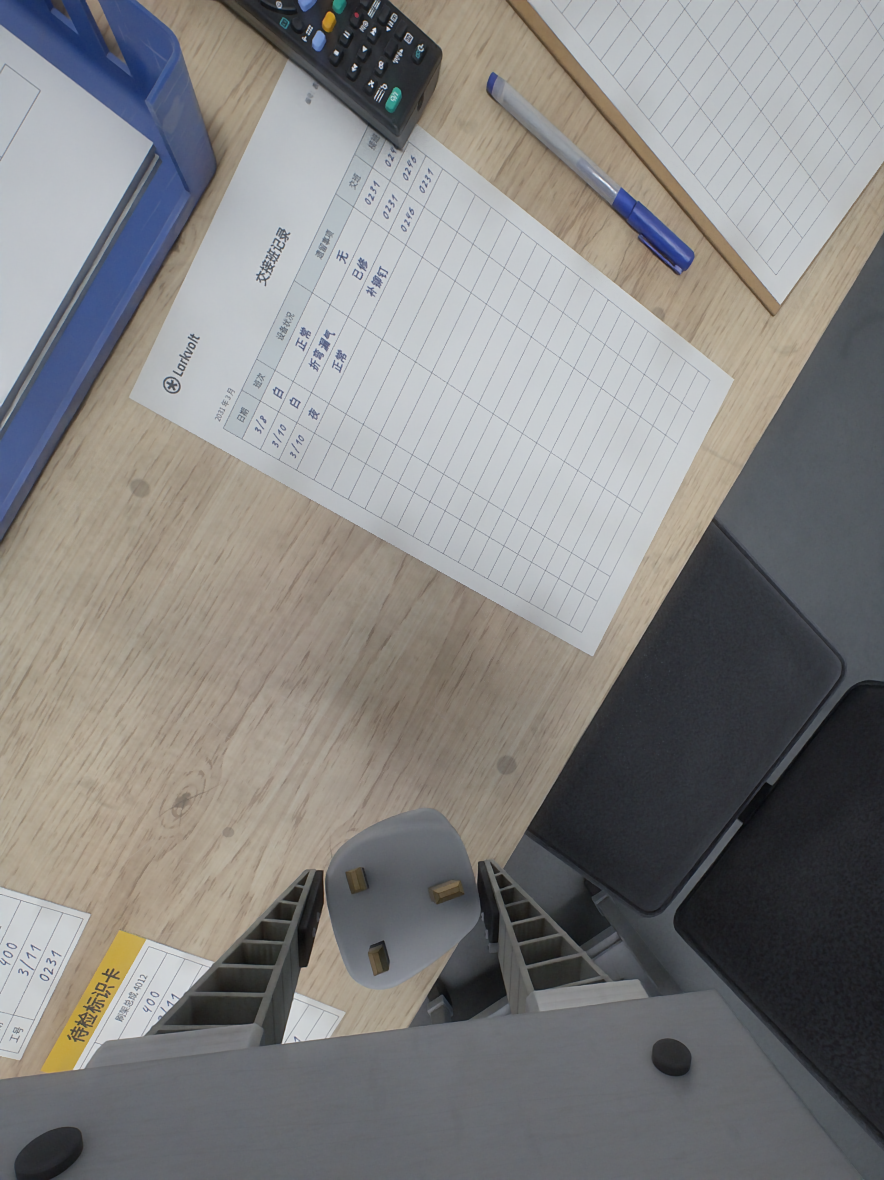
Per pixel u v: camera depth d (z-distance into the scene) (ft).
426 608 1.182
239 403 1.040
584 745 2.295
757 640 2.441
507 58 1.058
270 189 0.999
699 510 1.297
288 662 1.133
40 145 0.882
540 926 0.493
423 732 1.222
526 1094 0.265
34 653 1.025
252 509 1.074
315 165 1.010
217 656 1.100
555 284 1.141
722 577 2.360
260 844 1.176
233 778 1.143
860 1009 1.692
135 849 1.119
